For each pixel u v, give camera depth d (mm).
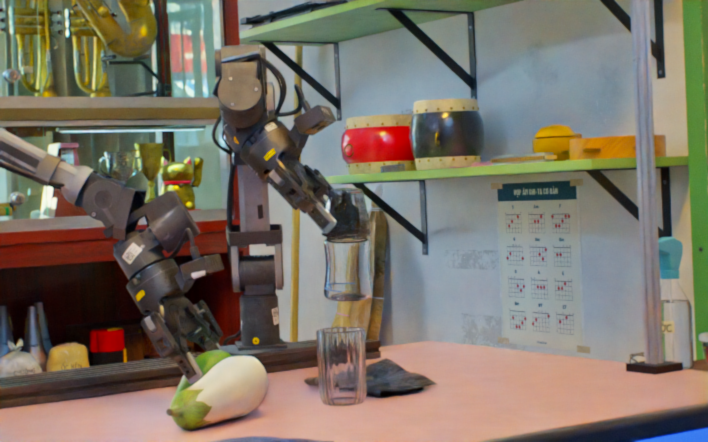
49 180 1760
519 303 3209
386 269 3690
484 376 1949
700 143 2584
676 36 2740
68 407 1834
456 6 3187
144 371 1968
